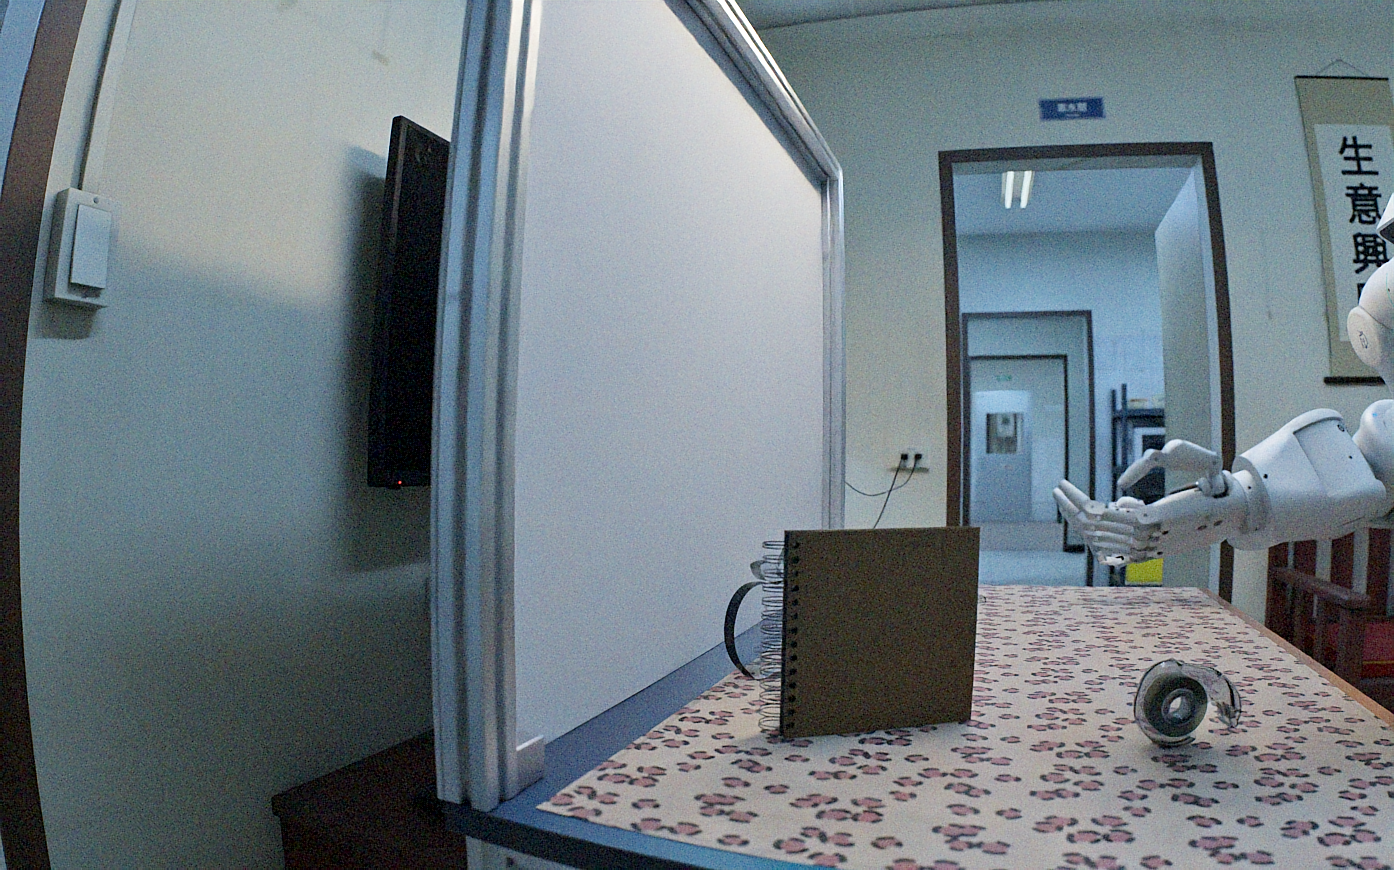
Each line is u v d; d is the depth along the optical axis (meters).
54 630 0.671
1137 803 0.484
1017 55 2.607
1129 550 0.628
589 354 0.732
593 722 0.710
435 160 1.179
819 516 1.580
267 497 0.975
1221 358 2.308
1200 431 2.631
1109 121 2.482
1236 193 2.314
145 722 0.766
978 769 0.579
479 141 0.549
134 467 0.782
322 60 1.044
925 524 2.634
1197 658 0.852
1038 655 0.931
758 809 0.523
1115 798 0.498
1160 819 0.454
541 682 0.643
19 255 0.638
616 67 0.780
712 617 1.019
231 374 0.921
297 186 1.018
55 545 0.682
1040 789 0.529
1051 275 5.558
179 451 0.843
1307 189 2.221
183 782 0.804
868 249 2.764
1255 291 2.280
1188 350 2.804
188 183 0.845
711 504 1.019
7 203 0.620
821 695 0.678
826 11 2.798
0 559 0.616
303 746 1.000
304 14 1.000
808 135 1.399
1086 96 2.513
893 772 0.584
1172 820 0.450
